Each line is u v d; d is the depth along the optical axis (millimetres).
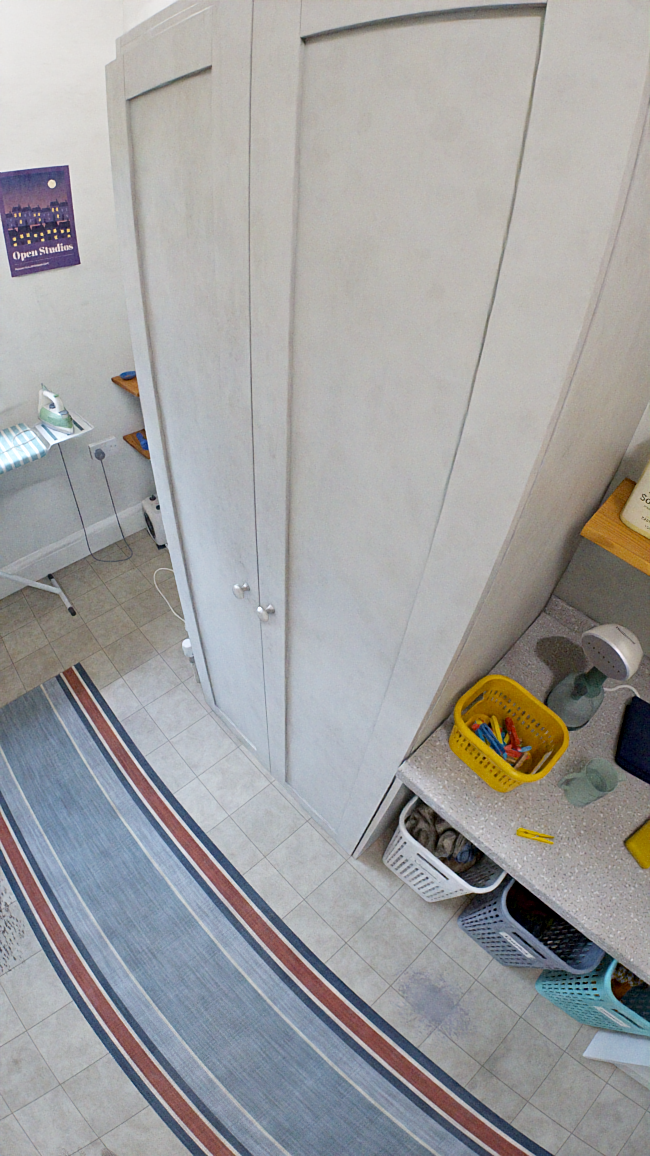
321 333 516
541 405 363
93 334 1869
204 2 354
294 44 315
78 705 1827
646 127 205
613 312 336
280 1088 918
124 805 1543
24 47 942
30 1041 919
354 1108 878
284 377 590
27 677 1903
